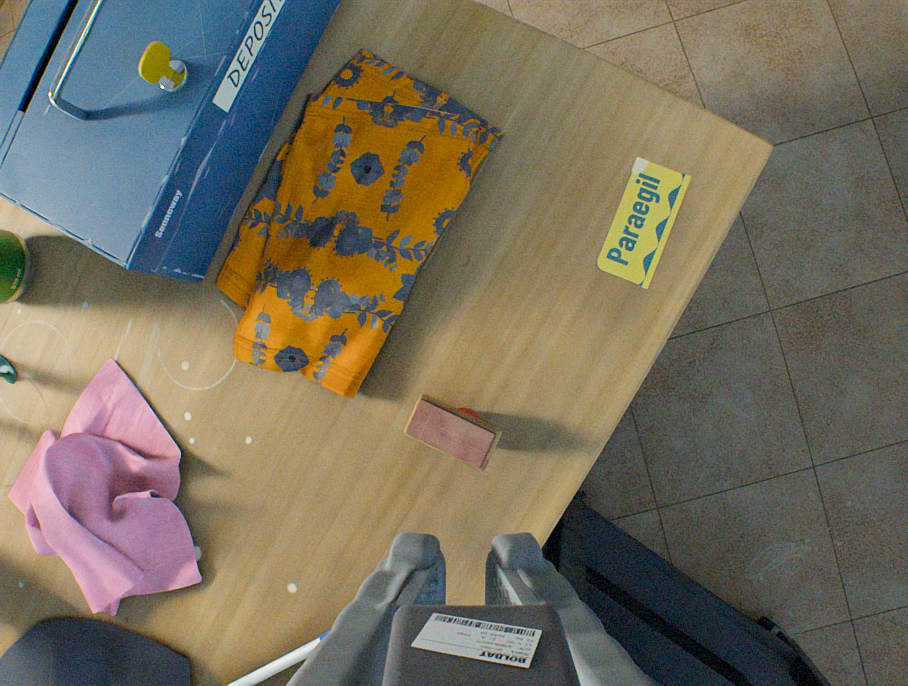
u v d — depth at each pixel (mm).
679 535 1298
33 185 435
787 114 1288
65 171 429
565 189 456
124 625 509
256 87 450
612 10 1366
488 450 397
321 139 485
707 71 1323
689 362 1309
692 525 1294
